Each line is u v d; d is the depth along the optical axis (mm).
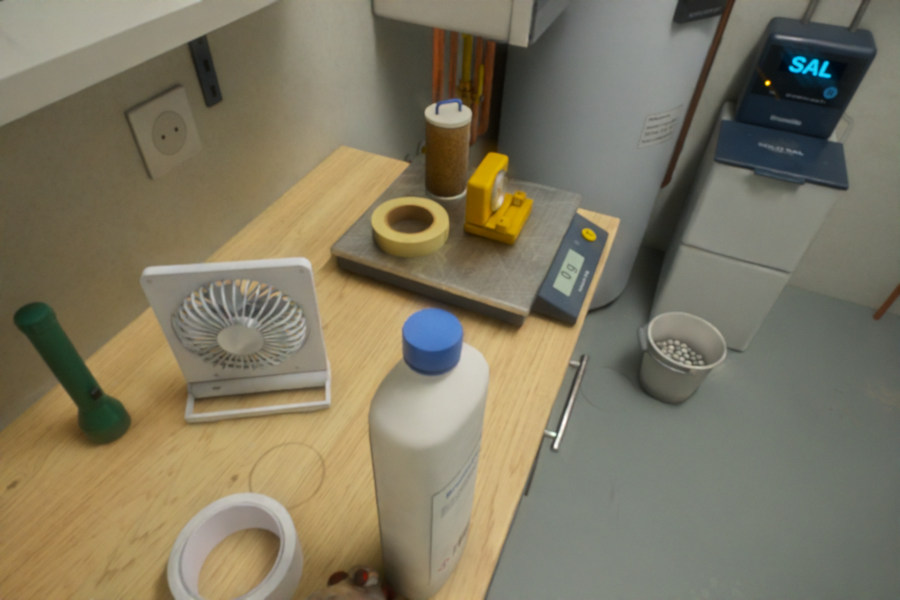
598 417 1687
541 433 616
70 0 397
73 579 492
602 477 1547
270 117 841
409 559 425
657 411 1711
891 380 1836
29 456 573
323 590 426
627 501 1500
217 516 495
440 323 313
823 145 1579
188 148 702
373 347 693
